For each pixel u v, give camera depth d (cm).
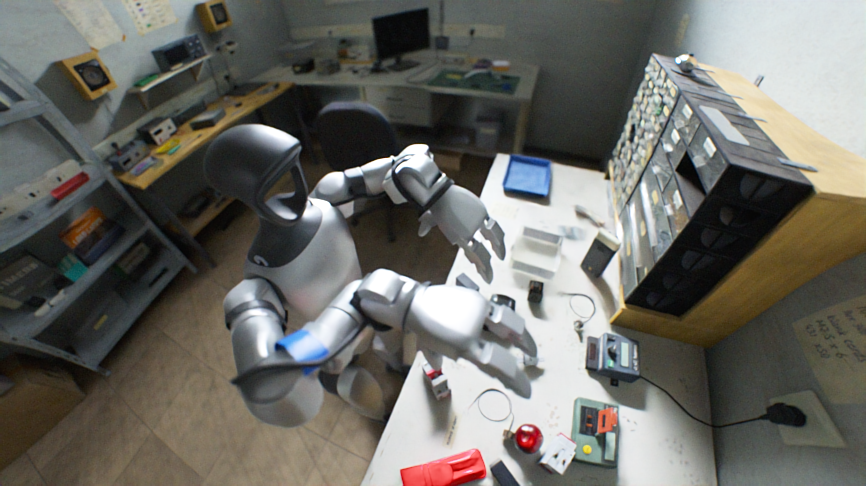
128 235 143.6
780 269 41.3
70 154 128.3
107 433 114.4
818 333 36.6
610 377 62.7
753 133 42.2
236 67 217.0
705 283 52.8
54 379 118.1
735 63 70.5
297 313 49.0
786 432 36.4
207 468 108.3
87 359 128.8
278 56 256.0
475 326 30.1
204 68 194.3
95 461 105.5
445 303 32.3
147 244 187.2
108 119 143.1
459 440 57.7
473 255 44.1
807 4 49.0
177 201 203.8
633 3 153.7
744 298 49.2
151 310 168.1
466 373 67.5
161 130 159.6
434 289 34.2
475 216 44.3
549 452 50.2
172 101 177.3
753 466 40.3
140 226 148.2
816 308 37.9
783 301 44.7
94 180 118.4
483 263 44.3
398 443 57.9
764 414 39.4
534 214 102.3
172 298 174.4
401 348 115.3
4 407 99.9
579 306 77.1
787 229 36.3
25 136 109.8
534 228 97.7
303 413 27.6
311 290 48.1
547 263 87.7
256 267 44.3
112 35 130.5
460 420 60.4
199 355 147.3
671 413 55.8
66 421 117.3
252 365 29.7
